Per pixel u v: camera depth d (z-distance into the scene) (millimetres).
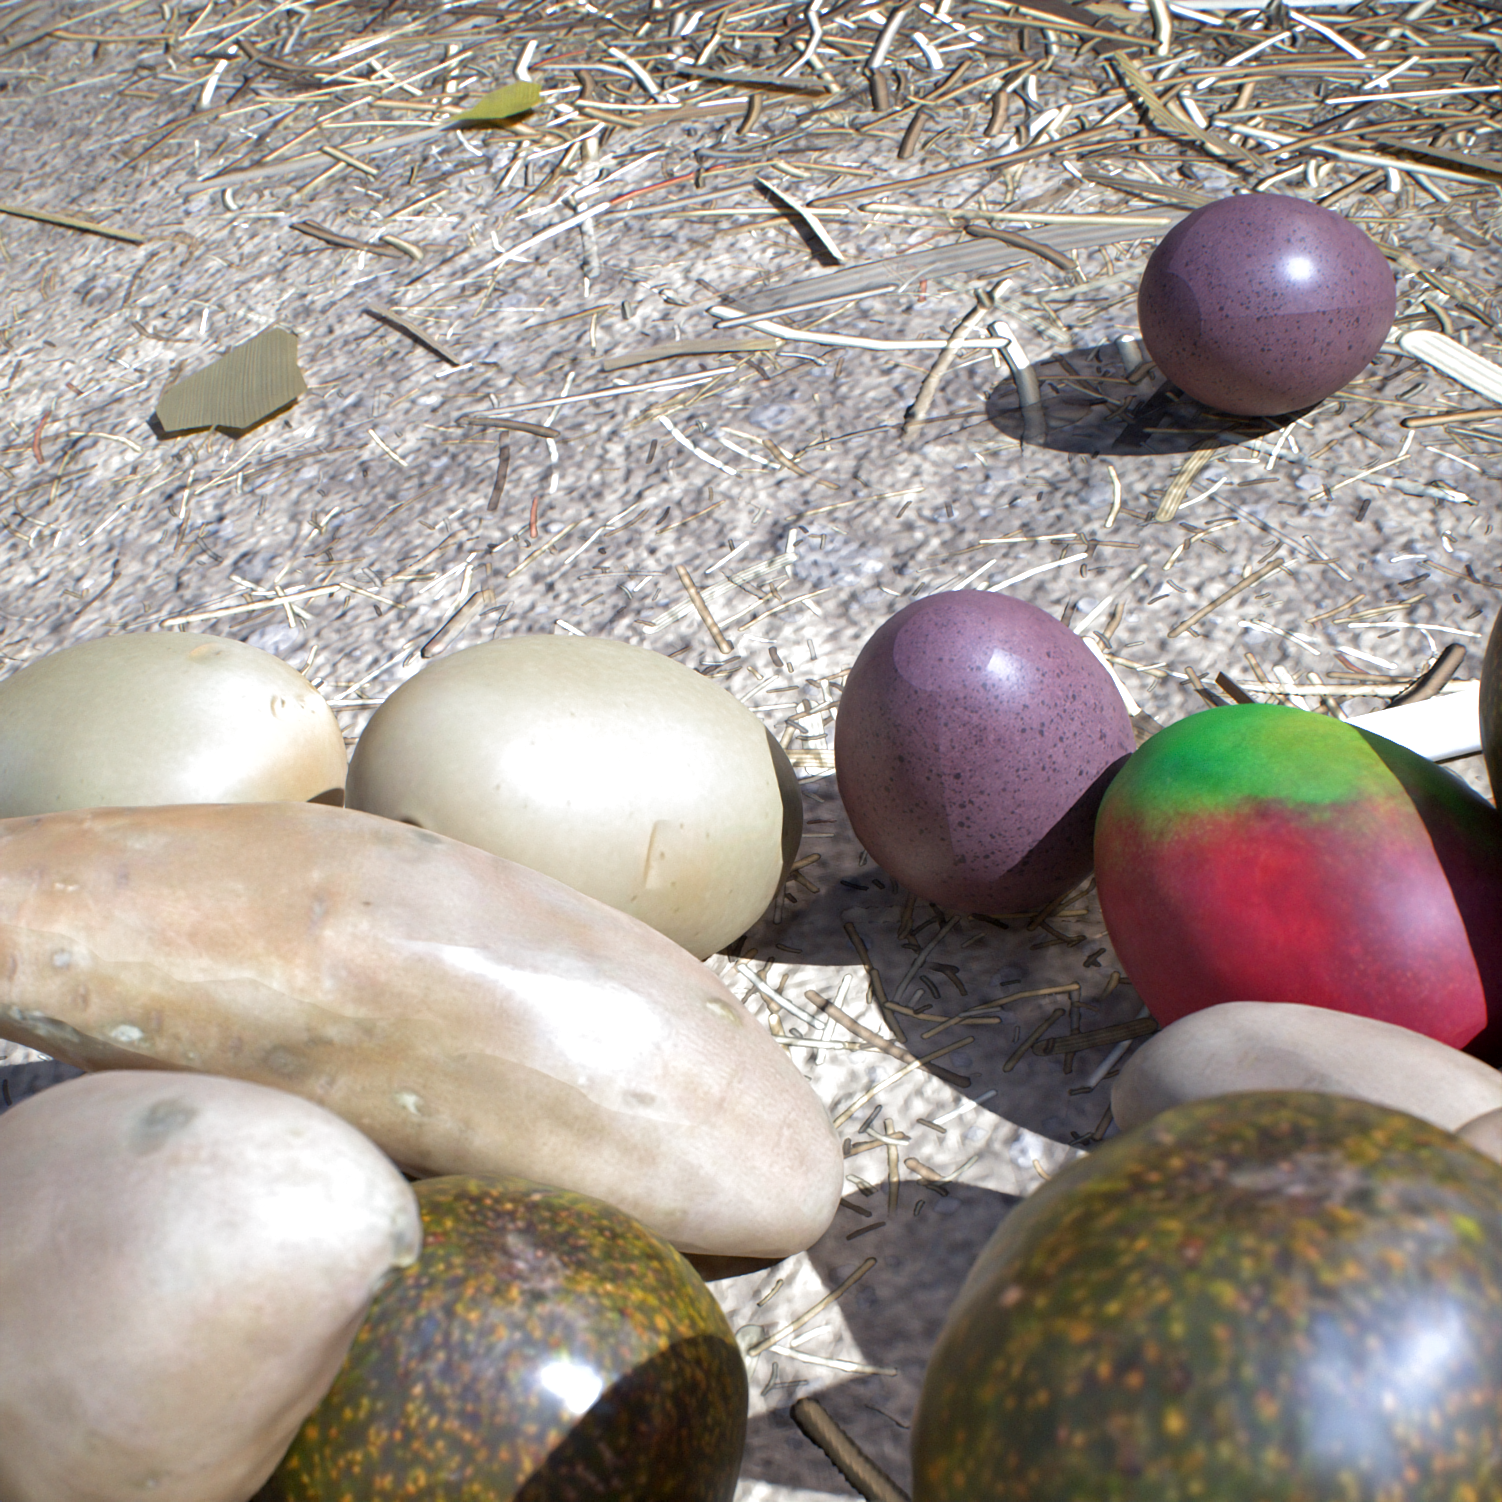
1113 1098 323
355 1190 213
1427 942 336
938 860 399
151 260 782
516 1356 269
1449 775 360
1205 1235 183
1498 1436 174
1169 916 357
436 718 379
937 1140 397
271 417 661
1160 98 708
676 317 652
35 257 816
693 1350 285
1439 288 581
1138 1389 177
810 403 596
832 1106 408
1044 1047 407
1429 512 504
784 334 629
